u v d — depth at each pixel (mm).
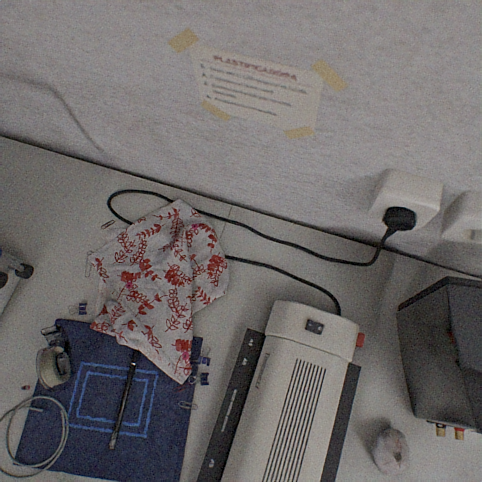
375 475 592
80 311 681
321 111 449
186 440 616
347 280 695
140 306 680
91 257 721
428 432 610
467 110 380
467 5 292
